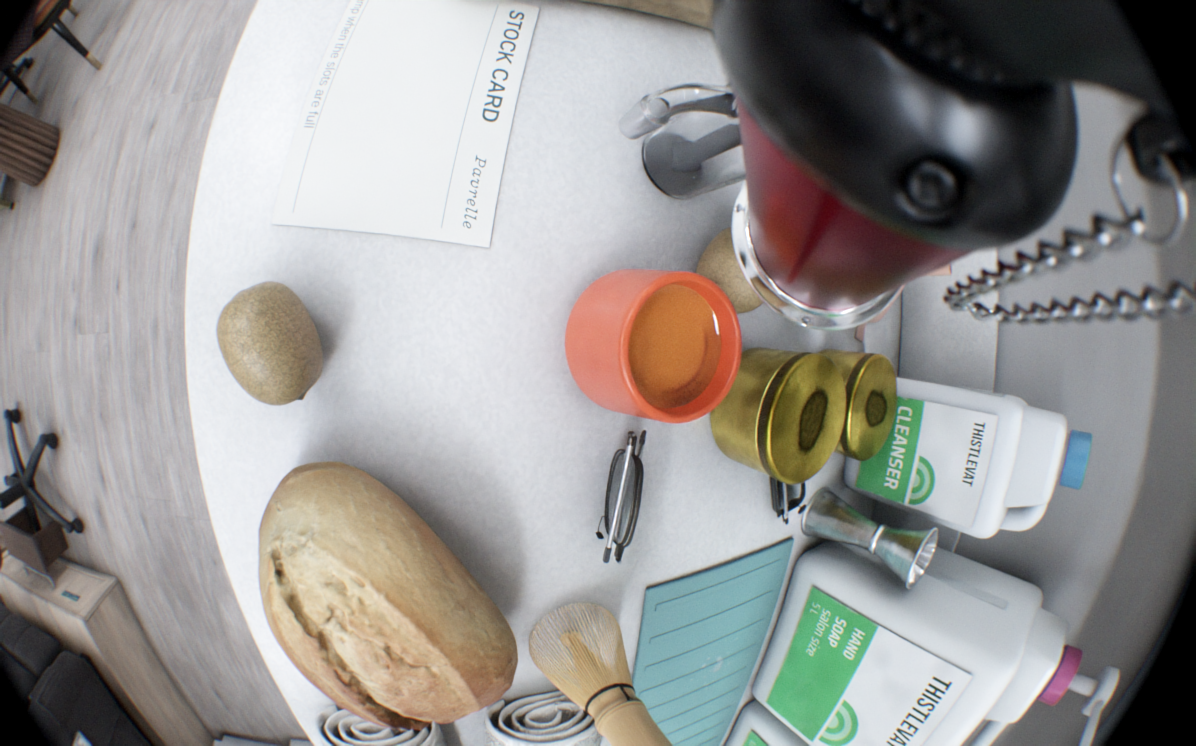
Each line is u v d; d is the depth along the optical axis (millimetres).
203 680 760
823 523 277
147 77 545
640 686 251
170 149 660
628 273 175
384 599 113
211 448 145
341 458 171
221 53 660
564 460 212
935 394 227
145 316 702
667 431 233
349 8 140
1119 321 104
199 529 802
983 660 113
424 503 188
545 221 195
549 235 197
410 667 112
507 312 194
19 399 415
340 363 168
